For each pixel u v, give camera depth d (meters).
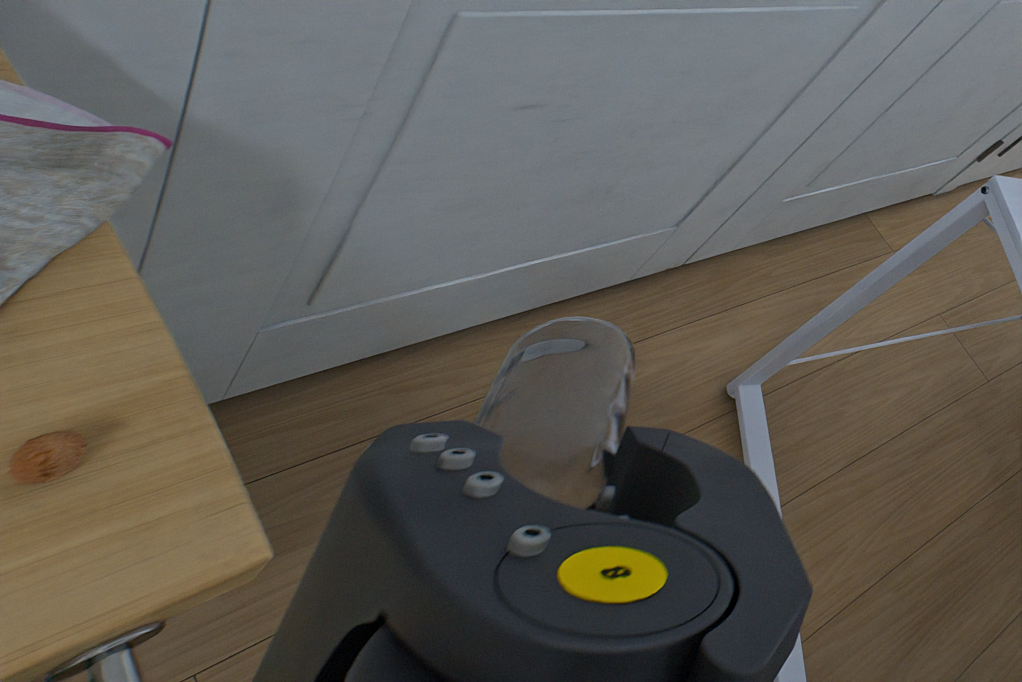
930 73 1.396
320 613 0.178
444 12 0.718
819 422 1.618
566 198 1.132
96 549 0.362
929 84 1.442
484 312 1.357
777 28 1.001
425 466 0.196
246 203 0.822
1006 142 2.094
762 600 0.170
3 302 0.394
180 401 0.398
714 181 1.353
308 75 0.707
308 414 1.228
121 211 0.752
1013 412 1.895
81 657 0.360
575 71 0.876
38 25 0.569
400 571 0.162
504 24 0.759
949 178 2.150
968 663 1.500
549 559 0.168
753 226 1.662
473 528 0.173
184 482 0.383
